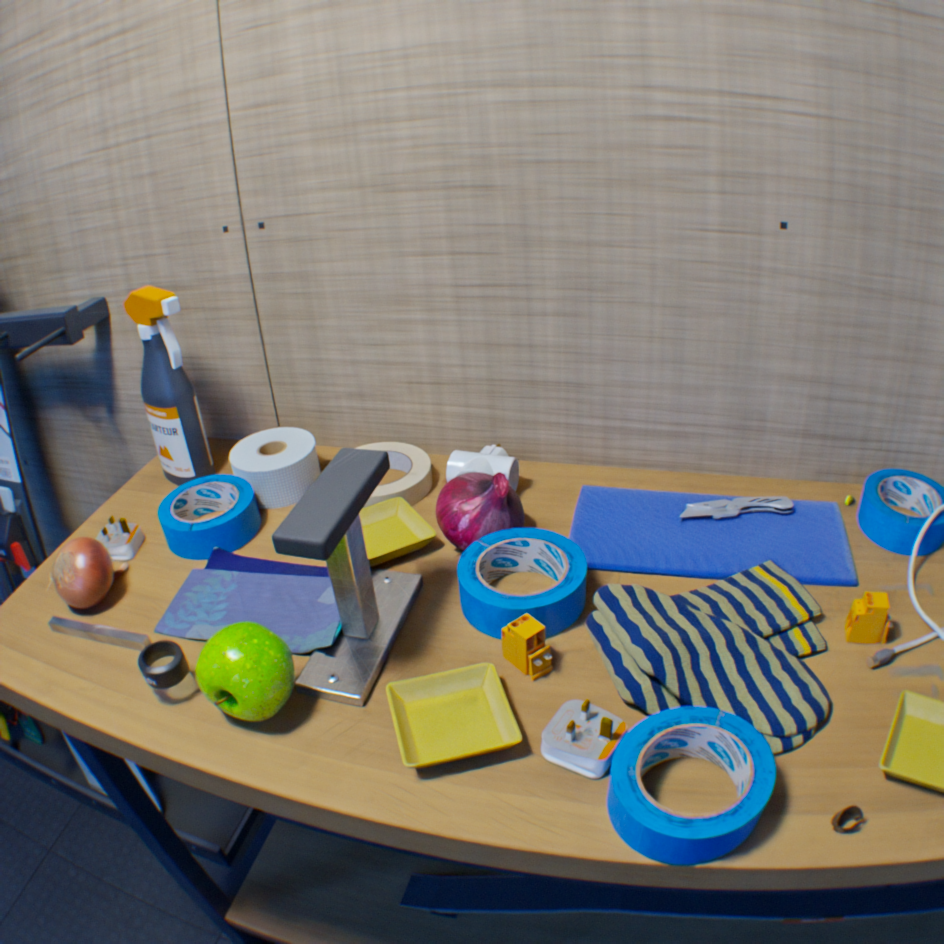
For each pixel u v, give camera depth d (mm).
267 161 756
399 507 769
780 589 591
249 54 692
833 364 695
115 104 759
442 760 468
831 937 798
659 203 670
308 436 847
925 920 761
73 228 871
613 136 649
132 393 986
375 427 896
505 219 723
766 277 674
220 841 1267
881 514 635
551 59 624
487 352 805
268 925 939
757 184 630
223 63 707
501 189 708
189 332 903
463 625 620
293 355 876
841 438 732
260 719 509
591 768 459
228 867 1245
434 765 487
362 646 588
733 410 756
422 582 669
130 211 834
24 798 1348
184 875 857
